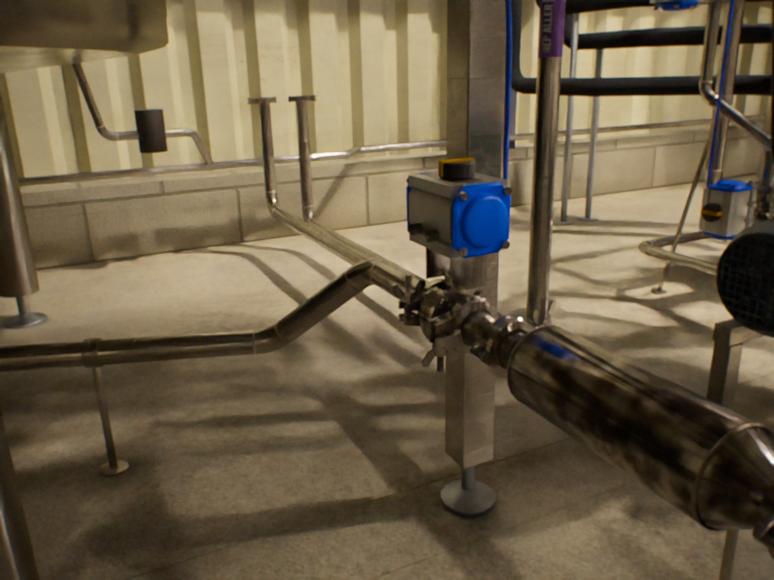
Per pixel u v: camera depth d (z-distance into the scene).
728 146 3.397
